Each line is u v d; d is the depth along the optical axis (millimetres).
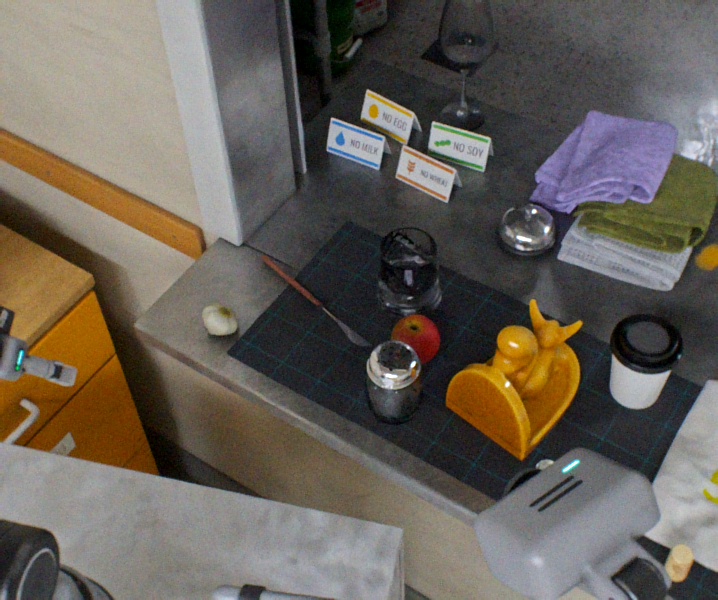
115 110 1490
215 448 2153
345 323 1422
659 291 1436
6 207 1943
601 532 593
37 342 1659
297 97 1498
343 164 1619
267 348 1402
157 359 2014
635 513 602
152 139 1485
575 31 3274
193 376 1969
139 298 1873
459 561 1838
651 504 607
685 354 1368
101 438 1921
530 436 1254
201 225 1569
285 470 2017
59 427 1795
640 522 605
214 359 1395
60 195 1778
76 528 1310
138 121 1474
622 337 1252
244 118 1387
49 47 1479
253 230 1529
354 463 1817
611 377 1314
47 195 1807
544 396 1317
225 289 1471
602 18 3309
